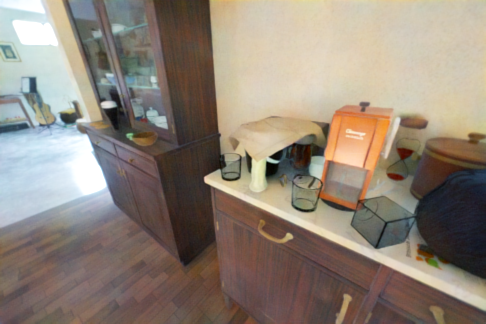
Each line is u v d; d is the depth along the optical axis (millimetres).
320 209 544
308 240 540
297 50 811
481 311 353
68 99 5424
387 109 467
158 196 1123
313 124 729
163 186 1028
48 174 2603
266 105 995
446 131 627
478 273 330
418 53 602
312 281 590
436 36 568
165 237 1304
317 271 562
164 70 877
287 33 810
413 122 418
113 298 1170
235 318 1069
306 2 731
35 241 1573
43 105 4536
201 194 1279
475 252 324
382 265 434
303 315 680
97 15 1061
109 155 1400
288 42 821
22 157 3136
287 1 768
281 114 962
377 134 426
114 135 1231
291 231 567
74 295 1189
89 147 3515
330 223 494
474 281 356
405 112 672
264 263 710
